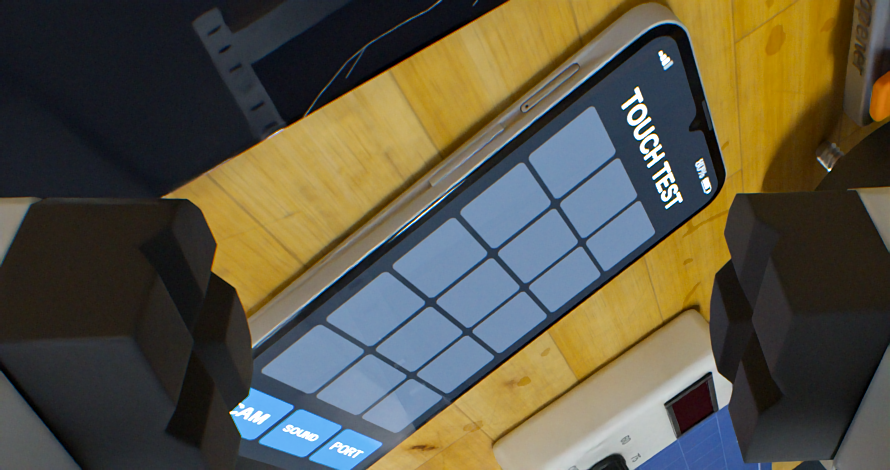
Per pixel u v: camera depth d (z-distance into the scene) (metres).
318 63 0.137
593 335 0.287
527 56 0.173
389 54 0.143
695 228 0.268
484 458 0.316
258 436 0.210
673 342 0.305
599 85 0.177
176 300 0.057
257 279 0.180
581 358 0.296
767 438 0.066
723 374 0.074
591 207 0.210
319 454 0.232
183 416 0.057
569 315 0.267
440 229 0.186
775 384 0.063
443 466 0.302
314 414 0.216
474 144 0.177
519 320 0.234
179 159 0.137
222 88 0.132
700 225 0.268
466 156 0.177
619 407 0.301
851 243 0.060
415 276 0.194
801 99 0.243
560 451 0.300
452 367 0.234
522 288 0.222
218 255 0.168
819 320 0.055
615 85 0.180
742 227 0.064
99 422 0.053
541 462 0.300
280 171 0.161
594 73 0.174
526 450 0.302
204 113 0.133
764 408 0.063
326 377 0.206
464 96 0.172
